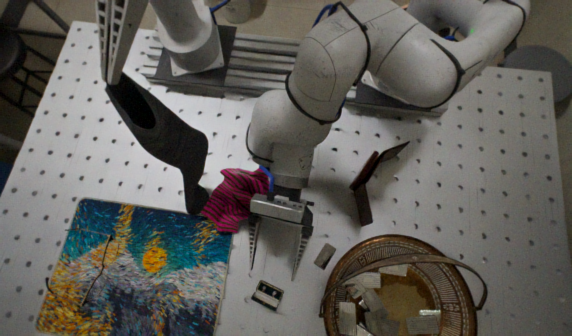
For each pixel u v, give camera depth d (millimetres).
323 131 426
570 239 1181
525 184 662
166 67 717
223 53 723
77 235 657
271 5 1919
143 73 722
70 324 608
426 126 706
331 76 322
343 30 315
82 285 628
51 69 1832
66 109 745
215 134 729
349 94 690
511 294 602
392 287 552
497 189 661
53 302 621
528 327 586
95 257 643
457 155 685
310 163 529
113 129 727
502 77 735
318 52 313
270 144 468
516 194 657
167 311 609
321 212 658
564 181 1243
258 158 501
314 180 678
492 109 713
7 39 1338
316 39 315
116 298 619
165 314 608
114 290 623
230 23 1889
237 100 739
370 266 435
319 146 700
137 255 641
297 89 363
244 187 637
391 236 537
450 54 322
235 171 645
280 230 662
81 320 609
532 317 590
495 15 389
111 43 249
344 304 494
